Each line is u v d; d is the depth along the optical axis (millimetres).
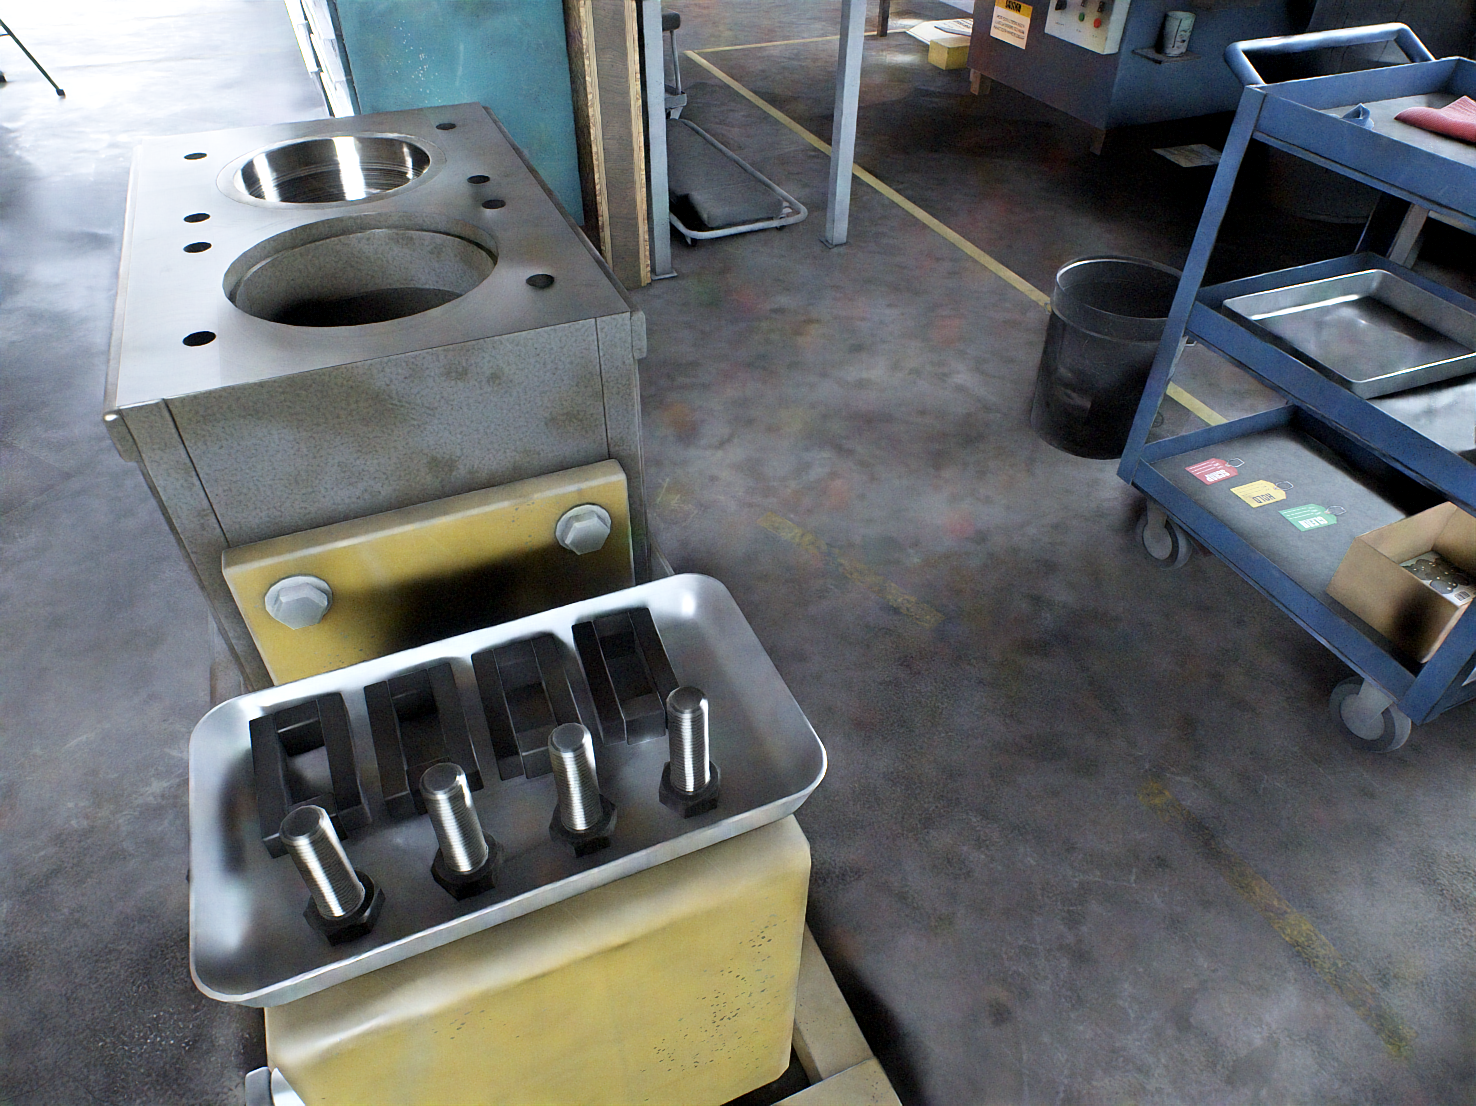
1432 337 1602
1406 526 1579
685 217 3184
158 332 498
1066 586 1855
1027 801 1488
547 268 558
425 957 365
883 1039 1219
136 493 2047
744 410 2311
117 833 1431
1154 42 3430
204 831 372
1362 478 1848
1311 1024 1238
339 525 525
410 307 665
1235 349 1544
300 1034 345
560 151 2569
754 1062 517
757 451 2183
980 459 2168
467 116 764
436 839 389
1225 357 1566
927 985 1272
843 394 2371
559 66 2439
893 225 3150
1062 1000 1258
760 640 1742
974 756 1551
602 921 378
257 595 514
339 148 729
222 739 412
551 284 543
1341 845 1435
